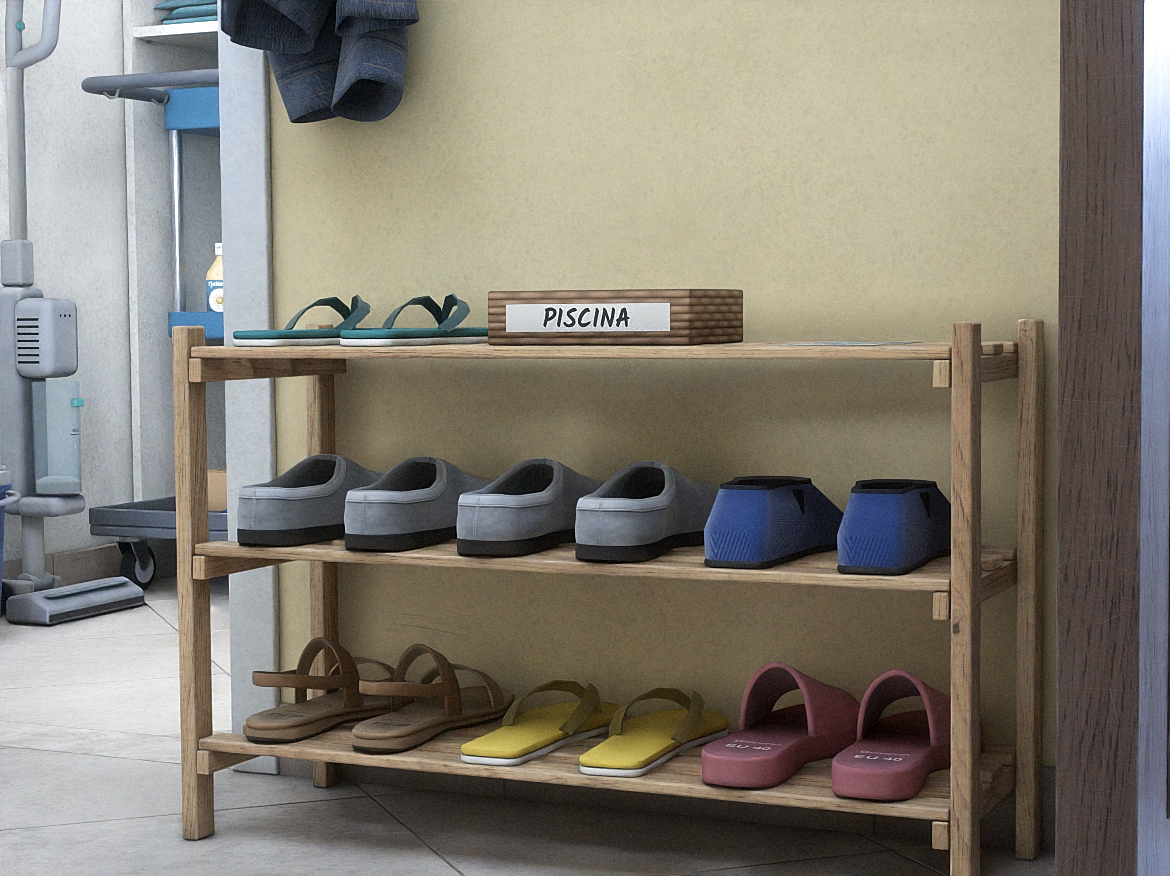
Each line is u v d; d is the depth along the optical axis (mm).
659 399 2088
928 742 1853
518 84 2131
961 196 1947
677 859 1932
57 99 3737
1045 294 1920
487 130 2149
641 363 2093
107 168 3872
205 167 4119
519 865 1915
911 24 1957
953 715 1691
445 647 2207
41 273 3706
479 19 2145
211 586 3890
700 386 2068
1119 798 1139
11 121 3510
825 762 1902
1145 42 1113
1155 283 1168
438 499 1970
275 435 2279
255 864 1927
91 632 3340
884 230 1980
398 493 1912
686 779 1817
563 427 2134
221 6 2039
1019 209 1926
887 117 1972
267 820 2094
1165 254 1207
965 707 1687
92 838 2028
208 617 2023
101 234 3859
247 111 2256
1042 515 1917
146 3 3935
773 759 1780
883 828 2011
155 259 3976
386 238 2207
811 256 2012
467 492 1906
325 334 2009
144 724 2588
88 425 3835
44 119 3706
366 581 2243
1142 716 1146
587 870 1896
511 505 1861
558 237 2123
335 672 2158
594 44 2093
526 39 2124
